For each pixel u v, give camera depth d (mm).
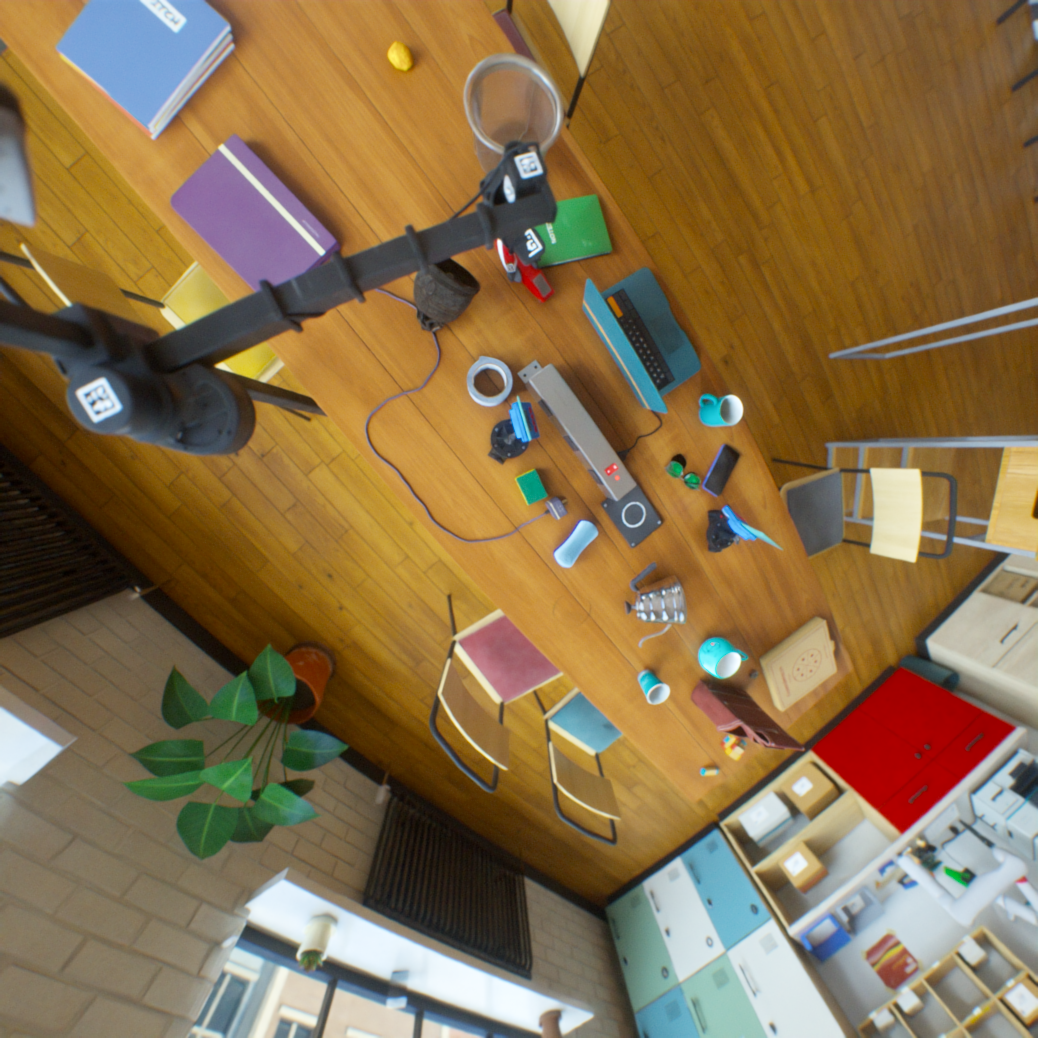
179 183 615
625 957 2032
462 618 1720
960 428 2061
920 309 1809
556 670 1334
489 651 1264
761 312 1646
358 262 414
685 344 855
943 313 1845
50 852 736
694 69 1344
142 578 1392
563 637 992
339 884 1240
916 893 1731
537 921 1894
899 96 1515
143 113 557
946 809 1652
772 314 1658
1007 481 1112
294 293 407
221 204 618
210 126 602
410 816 1623
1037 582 2092
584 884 2368
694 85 1360
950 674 2244
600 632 1009
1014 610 2055
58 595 1006
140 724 1072
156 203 615
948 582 2370
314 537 1520
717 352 1652
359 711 1738
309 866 1210
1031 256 1880
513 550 912
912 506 1164
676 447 929
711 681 1134
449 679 1043
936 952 1530
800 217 1572
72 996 630
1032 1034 1203
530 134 707
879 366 1838
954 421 2038
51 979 624
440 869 1525
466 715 1055
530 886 2074
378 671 1707
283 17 581
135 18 522
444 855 1620
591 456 815
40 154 1036
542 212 440
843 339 1759
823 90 1450
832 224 1607
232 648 1556
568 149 726
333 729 1736
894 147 1571
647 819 2306
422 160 685
